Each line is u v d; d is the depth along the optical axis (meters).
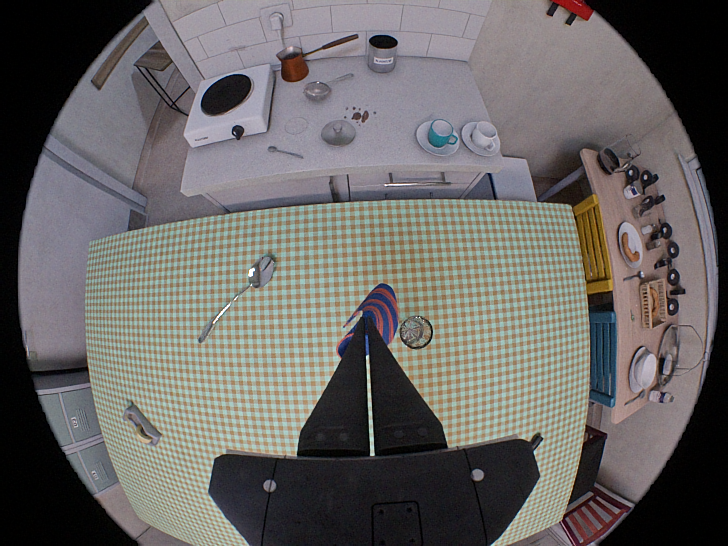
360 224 0.729
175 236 0.712
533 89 0.768
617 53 0.397
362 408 0.129
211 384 0.658
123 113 1.169
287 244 0.716
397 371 0.151
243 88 0.552
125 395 0.635
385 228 0.729
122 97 1.094
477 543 0.060
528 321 0.704
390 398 0.132
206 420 0.642
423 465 0.094
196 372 0.661
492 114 0.960
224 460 0.095
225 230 0.718
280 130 0.622
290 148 0.615
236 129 0.558
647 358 0.690
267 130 0.622
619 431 1.089
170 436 0.626
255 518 0.072
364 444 0.110
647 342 0.730
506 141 1.157
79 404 0.579
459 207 0.743
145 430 0.579
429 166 0.629
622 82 0.538
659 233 0.725
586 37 0.415
